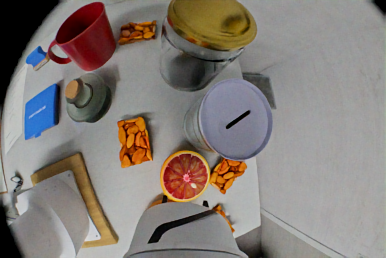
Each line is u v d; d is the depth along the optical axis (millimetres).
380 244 245
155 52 184
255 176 282
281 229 1177
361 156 410
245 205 282
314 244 704
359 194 428
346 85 397
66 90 85
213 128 130
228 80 128
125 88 176
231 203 268
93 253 167
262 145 152
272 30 384
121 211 193
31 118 83
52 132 126
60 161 132
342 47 323
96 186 173
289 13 261
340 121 487
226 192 261
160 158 212
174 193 185
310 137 685
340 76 407
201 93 223
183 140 222
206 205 127
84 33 65
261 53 602
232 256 51
